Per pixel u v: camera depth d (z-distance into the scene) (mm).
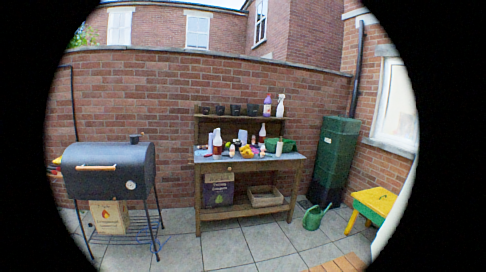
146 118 1695
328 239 1638
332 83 2126
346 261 651
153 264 1272
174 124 1780
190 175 1979
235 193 2083
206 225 1800
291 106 2065
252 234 1711
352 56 2127
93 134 1599
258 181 2234
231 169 1512
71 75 1378
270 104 1825
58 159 1133
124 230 1303
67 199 1675
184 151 1883
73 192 1007
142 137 1734
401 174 1520
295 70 1951
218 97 1819
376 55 1761
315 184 2283
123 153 1097
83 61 1399
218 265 1334
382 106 1816
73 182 992
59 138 1503
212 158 1488
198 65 1686
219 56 1710
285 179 2341
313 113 2171
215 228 1766
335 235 1689
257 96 1923
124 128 1664
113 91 1550
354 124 1875
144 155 1121
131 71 1545
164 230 1668
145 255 1346
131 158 1089
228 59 1740
